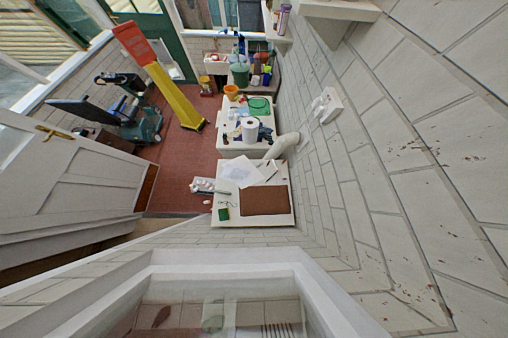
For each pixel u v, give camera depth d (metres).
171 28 1.593
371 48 0.270
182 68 2.145
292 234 0.610
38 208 0.667
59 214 0.748
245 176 0.821
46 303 0.197
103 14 1.414
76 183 0.838
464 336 0.144
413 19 0.196
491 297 0.130
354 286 0.240
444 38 0.164
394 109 0.231
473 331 0.139
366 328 0.183
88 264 0.320
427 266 0.183
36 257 0.701
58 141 0.744
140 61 0.946
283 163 0.843
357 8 0.239
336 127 0.397
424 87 0.187
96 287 0.263
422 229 0.191
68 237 0.840
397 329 0.157
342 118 0.369
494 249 0.130
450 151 0.163
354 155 0.328
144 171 1.426
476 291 0.139
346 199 0.355
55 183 0.733
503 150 0.126
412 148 0.205
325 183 0.459
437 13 0.169
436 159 0.177
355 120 0.322
